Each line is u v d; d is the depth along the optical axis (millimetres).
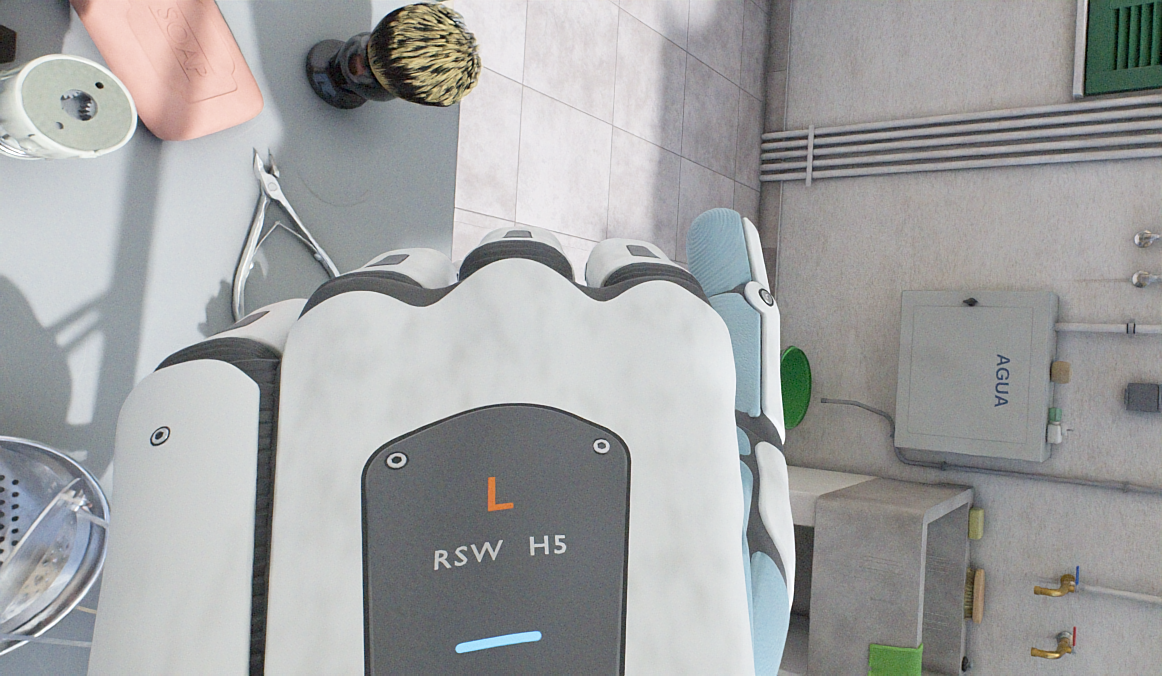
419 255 140
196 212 442
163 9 400
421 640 75
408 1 553
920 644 2037
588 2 2051
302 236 494
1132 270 2304
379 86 476
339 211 516
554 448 92
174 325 435
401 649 75
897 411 2444
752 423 129
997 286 2493
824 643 2139
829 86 2801
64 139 325
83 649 405
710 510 93
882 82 2703
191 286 441
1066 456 2378
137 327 419
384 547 81
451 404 94
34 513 384
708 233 163
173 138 414
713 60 2592
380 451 88
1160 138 2255
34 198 379
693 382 105
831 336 2768
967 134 2554
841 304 2753
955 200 2567
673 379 104
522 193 1880
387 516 83
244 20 459
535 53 1896
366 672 73
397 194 553
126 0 385
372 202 536
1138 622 2270
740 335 142
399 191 554
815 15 2837
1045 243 2425
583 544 85
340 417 90
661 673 78
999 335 2297
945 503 2199
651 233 2337
